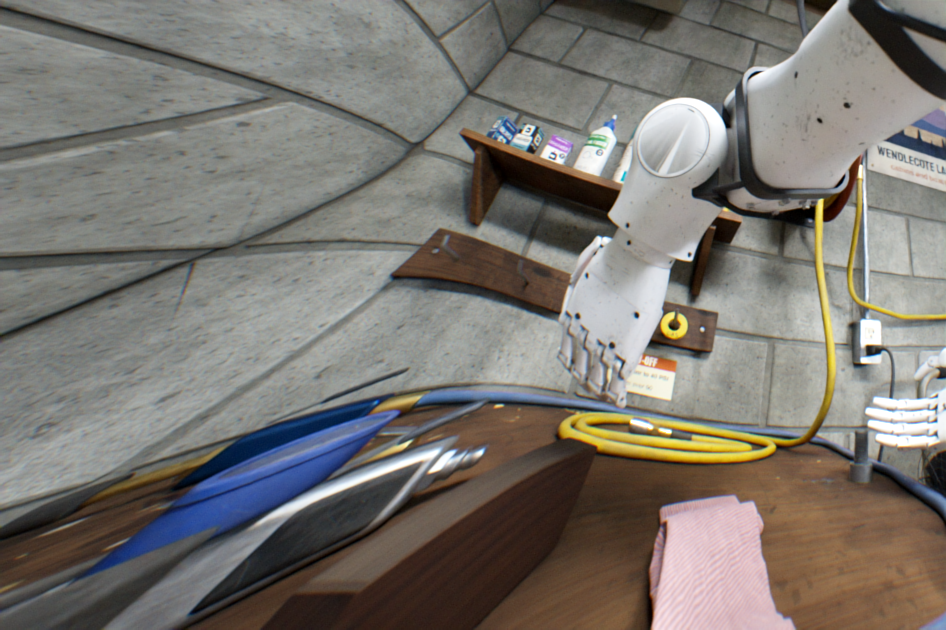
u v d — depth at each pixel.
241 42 0.404
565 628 0.156
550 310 0.543
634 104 0.931
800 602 0.162
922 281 0.932
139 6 0.371
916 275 0.933
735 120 0.269
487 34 0.730
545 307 0.527
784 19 1.469
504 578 0.170
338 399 0.400
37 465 0.373
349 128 0.487
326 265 0.458
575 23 1.024
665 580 0.154
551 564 0.181
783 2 1.553
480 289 0.501
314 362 0.412
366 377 0.411
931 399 0.336
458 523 0.153
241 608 0.208
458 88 0.667
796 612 0.158
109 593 0.142
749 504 0.208
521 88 0.801
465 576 0.158
